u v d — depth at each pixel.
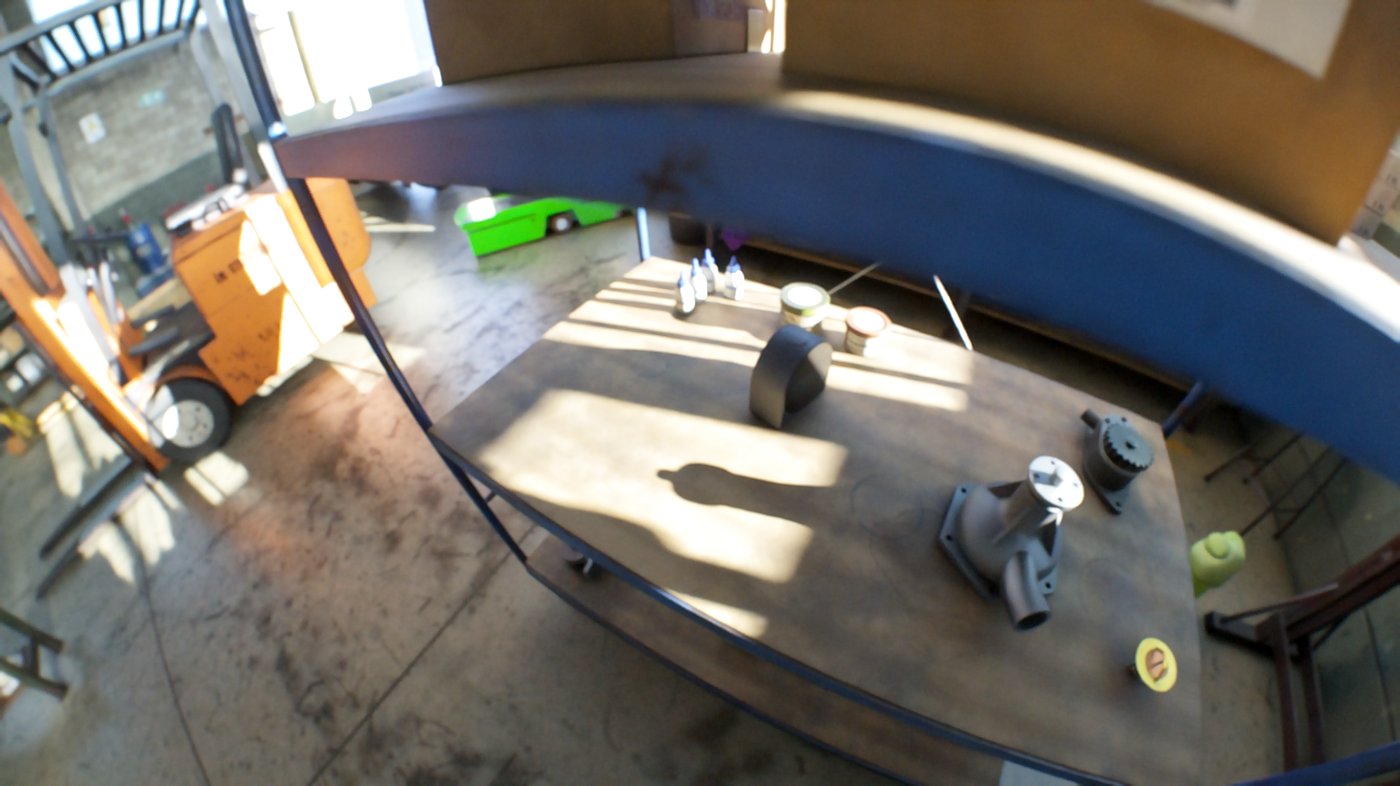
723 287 0.989
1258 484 1.313
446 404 1.834
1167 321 0.088
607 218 3.205
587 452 0.654
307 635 1.048
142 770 0.558
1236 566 0.777
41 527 1.054
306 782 0.730
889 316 2.262
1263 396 0.078
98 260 0.997
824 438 0.666
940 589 0.483
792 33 0.174
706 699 1.023
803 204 0.129
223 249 1.387
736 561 0.527
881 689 0.406
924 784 0.665
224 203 1.419
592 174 0.163
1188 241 0.074
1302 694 0.653
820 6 0.159
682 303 0.891
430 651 1.075
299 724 0.843
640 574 0.515
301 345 1.911
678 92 0.132
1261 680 0.751
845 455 0.642
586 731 0.955
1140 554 0.477
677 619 0.959
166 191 3.204
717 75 0.182
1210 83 0.091
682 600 0.492
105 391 1.075
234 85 1.154
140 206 2.958
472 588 1.234
